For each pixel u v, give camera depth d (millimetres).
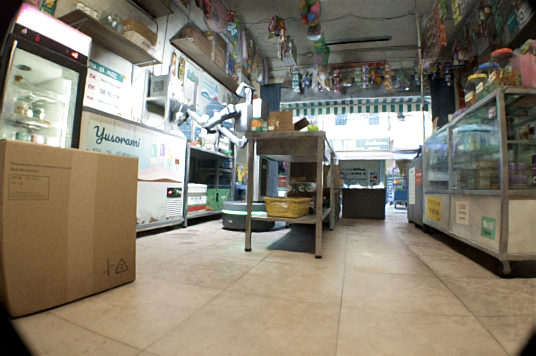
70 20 1735
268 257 1539
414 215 2894
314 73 4927
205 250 1656
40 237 711
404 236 2323
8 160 627
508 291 954
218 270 1271
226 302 915
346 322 788
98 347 580
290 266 1374
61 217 778
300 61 5094
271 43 4603
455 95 4443
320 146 1578
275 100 5418
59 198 773
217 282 1109
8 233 620
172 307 849
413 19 3670
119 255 987
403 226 2976
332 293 1023
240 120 2565
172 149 2274
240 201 2634
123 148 1760
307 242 1995
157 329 702
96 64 2122
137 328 696
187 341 657
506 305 828
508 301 859
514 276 1128
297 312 856
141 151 1925
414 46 4404
